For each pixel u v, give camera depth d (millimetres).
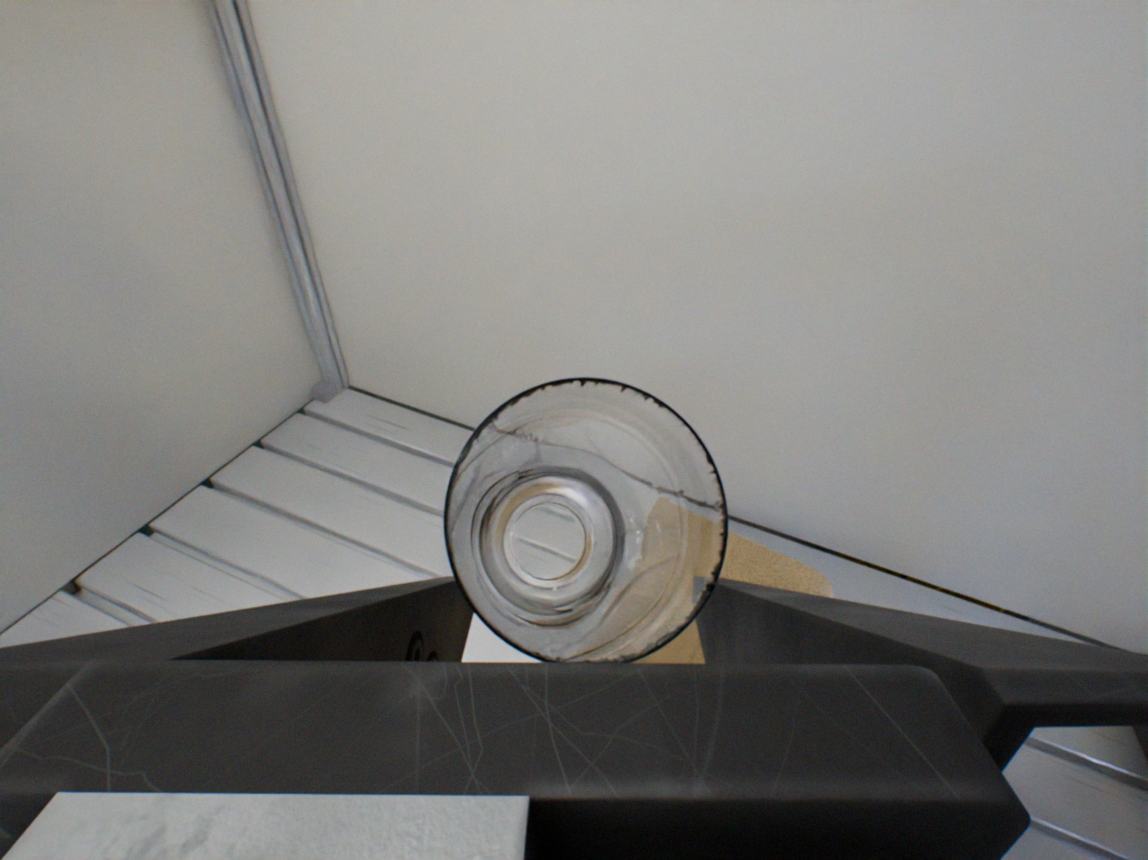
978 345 334
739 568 404
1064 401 336
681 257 368
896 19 256
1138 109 245
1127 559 388
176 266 395
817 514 470
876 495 434
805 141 300
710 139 316
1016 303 312
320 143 417
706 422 451
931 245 309
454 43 335
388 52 353
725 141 314
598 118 332
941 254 310
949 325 333
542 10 306
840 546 484
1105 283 290
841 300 347
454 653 110
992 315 320
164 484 440
